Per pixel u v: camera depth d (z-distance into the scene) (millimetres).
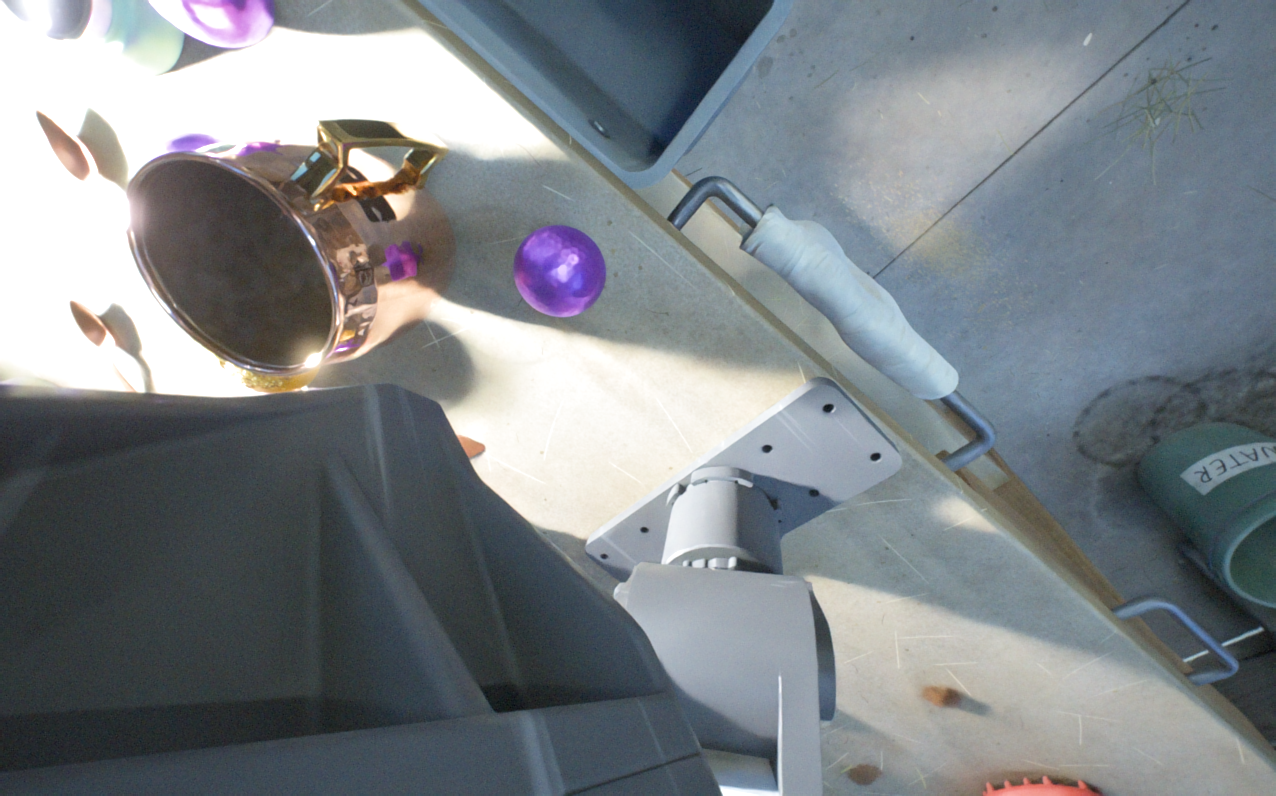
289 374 181
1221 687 1332
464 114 217
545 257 200
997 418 1145
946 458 348
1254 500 865
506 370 276
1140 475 1135
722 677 154
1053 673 313
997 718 342
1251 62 791
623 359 260
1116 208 914
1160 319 988
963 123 893
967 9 820
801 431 250
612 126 339
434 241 206
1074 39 815
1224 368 1011
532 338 264
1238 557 1016
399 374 291
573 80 364
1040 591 285
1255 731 468
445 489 74
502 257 245
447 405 296
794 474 264
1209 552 919
